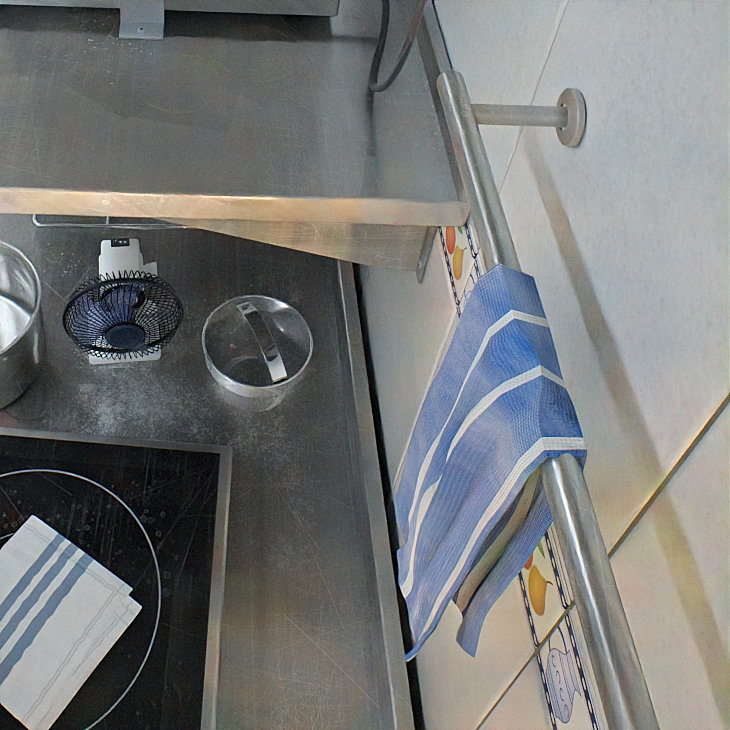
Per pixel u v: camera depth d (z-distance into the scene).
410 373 0.913
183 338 1.154
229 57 0.843
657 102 0.450
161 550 0.867
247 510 0.999
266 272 1.236
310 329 1.173
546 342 0.422
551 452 0.378
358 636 0.912
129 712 0.770
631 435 0.465
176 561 0.860
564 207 0.556
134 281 1.013
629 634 0.332
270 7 0.864
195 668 0.796
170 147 0.754
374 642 0.894
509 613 0.624
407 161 0.755
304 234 0.854
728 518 0.381
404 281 0.951
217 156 0.749
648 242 0.454
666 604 0.426
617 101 0.492
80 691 0.779
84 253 1.245
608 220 0.498
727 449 0.383
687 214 0.420
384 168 0.748
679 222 0.426
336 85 0.821
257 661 0.892
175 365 1.125
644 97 0.463
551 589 0.558
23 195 0.718
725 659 0.380
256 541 0.975
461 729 0.719
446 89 0.549
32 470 0.918
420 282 0.878
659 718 0.429
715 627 0.388
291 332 1.168
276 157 0.751
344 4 0.912
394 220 0.739
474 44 0.743
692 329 0.413
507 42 0.665
